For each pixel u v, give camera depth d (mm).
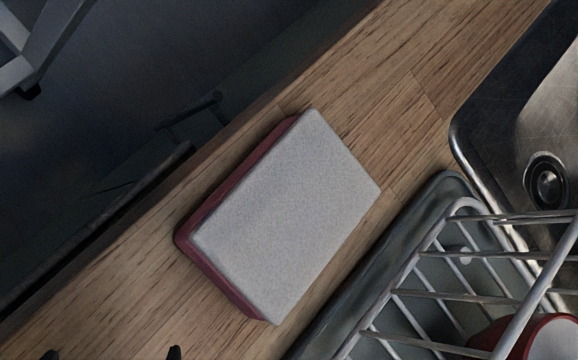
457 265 381
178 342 283
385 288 328
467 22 417
